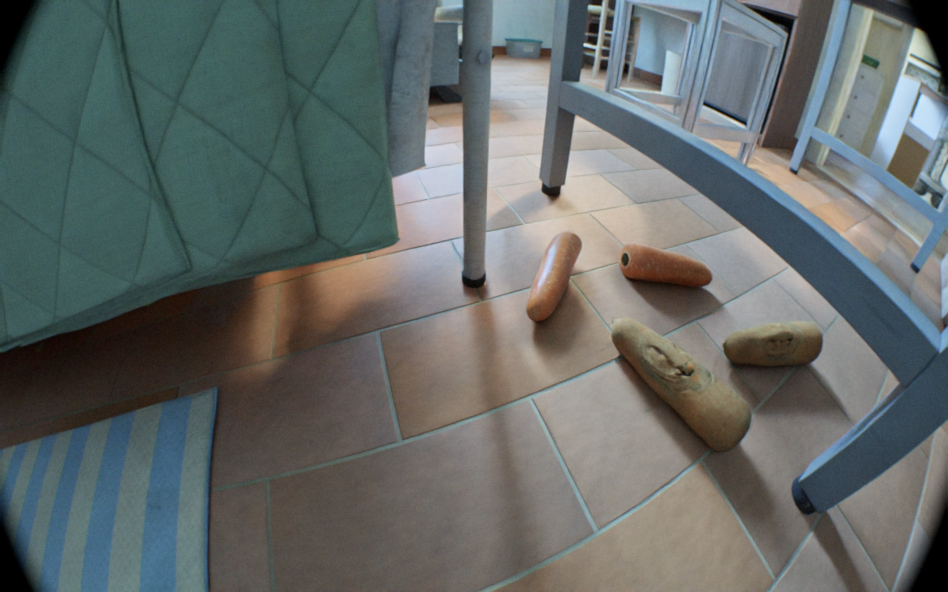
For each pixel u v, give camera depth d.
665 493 0.274
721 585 0.204
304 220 0.211
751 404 0.333
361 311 0.447
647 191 0.734
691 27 0.936
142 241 0.167
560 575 0.232
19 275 0.125
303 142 0.192
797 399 0.329
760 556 0.213
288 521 0.254
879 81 1.274
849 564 0.173
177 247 0.180
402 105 0.252
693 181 0.336
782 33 0.620
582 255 0.541
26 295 0.134
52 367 0.326
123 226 0.156
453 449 0.316
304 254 0.232
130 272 0.172
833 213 0.804
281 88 0.167
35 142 0.101
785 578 0.190
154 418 0.300
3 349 0.139
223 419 0.319
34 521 0.161
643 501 0.273
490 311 0.450
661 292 0.480
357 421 0.334
